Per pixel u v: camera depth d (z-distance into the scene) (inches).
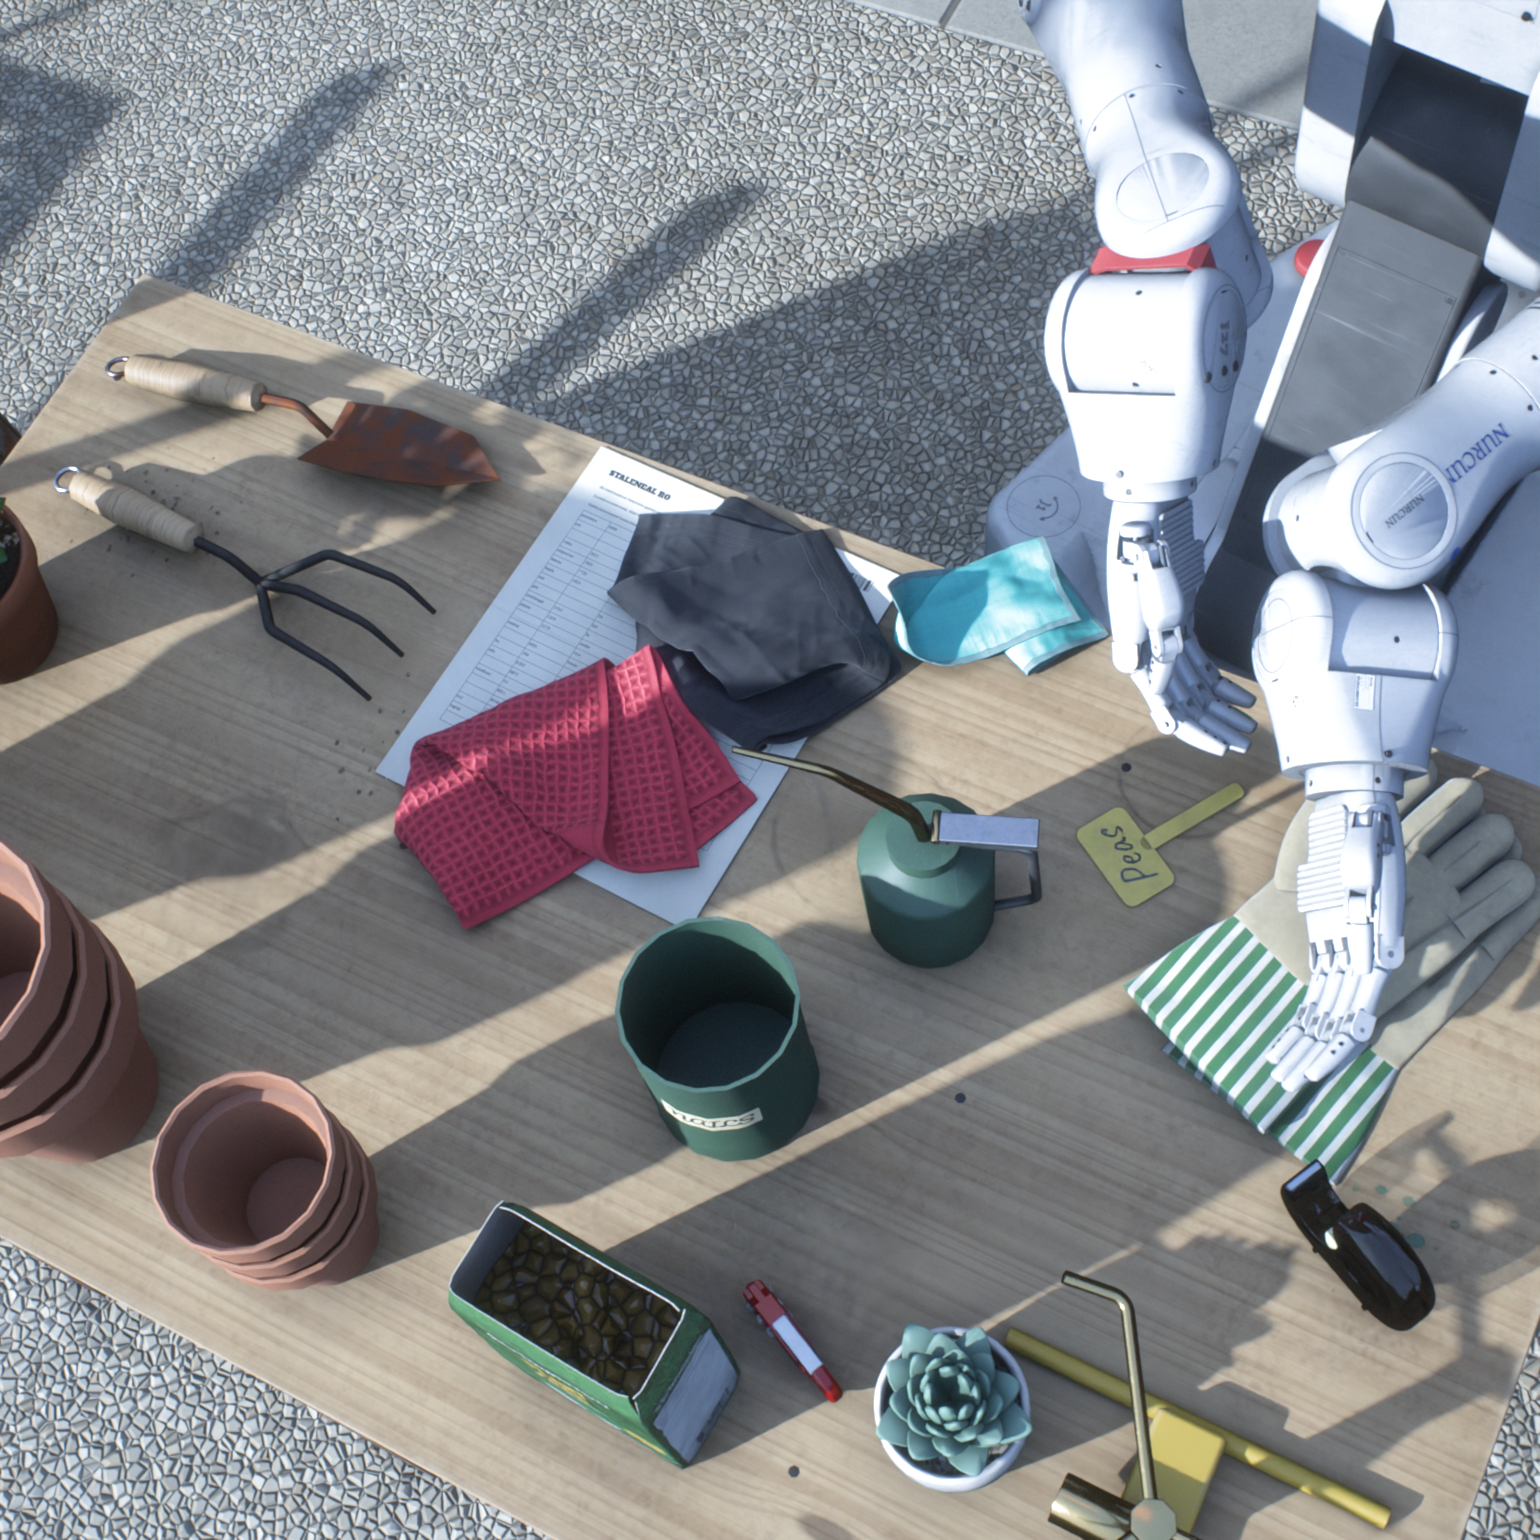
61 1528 77.92
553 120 105.20
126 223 105.50
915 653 55.10
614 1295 44.75
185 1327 50.06
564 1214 50.19
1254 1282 47.66
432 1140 51.37
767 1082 46.35
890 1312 48.31
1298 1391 46.54
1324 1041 46.36
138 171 106.94
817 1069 50.83
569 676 55.96
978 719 54.62
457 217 103.18
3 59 111.54
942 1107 50.26
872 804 53.91
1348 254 61.53
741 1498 46.91
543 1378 45.77
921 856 48.33
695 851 53.42
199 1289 50.42
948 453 93.92
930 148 101.62
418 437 60.18
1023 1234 48.73
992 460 93.49
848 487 93.75
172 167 106.79
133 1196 51.63
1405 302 61.28
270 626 56.84
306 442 60.99
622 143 104.02
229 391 60.59
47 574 60.02
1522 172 55.56
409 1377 48.93
